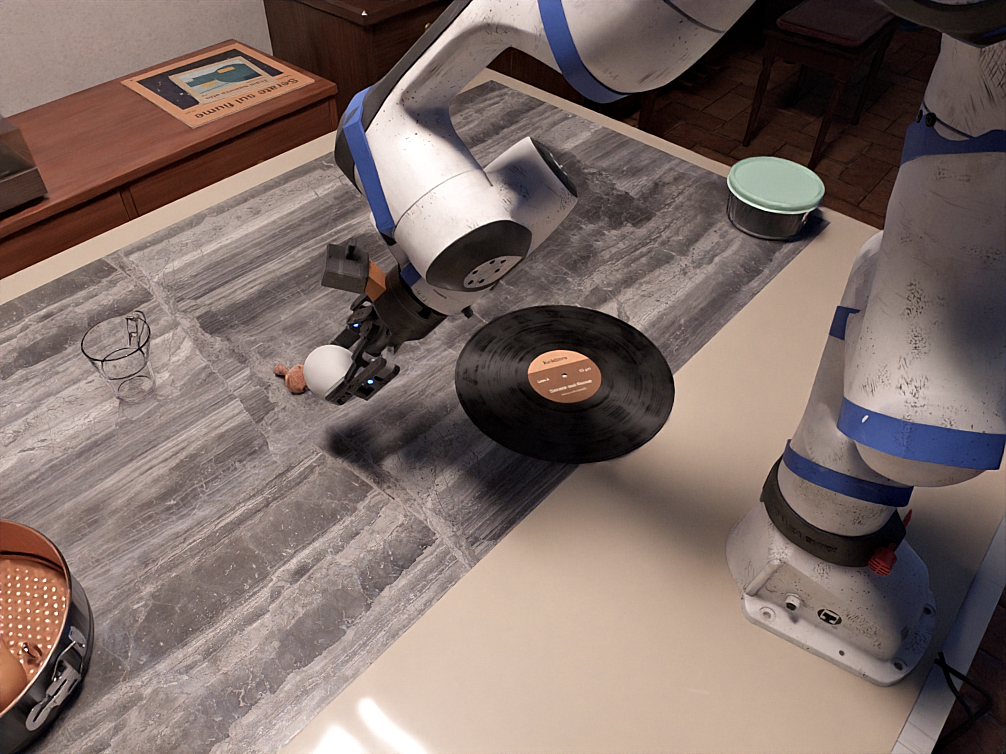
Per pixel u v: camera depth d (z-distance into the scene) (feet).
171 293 3.650
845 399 1.806
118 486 2.829
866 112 10.750
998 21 1.123
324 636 2.433
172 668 2.340
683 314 3.640
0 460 2.897
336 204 4.245
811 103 10.895
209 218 4.117
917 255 1.584
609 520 2.788
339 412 3.129
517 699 2.308
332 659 2.379
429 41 1.766
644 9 1.367
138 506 2.768
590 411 3.162
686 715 2.285
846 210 8.838
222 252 3.897
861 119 10.582
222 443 2.993
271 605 2.505
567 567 2.643
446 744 2.207
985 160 1.395
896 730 2.261
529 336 3.486
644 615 2.519
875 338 1.693
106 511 2.747
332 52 6.090
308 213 4.174
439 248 1.904
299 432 3.046
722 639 2.464
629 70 1.473
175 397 3.163
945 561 2.692
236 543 2.670
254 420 3.084
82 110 5.151
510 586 2.584
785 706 2.310
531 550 2.688
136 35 5.657
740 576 2.584
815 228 4.210
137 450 2.955
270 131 5.301
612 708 2.295
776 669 2.394
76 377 3.229
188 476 2.873
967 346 1.559
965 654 2.449
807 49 8.647
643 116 8.914
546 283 3.782
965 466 1.567
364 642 2.423
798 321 3.631
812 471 2.133
